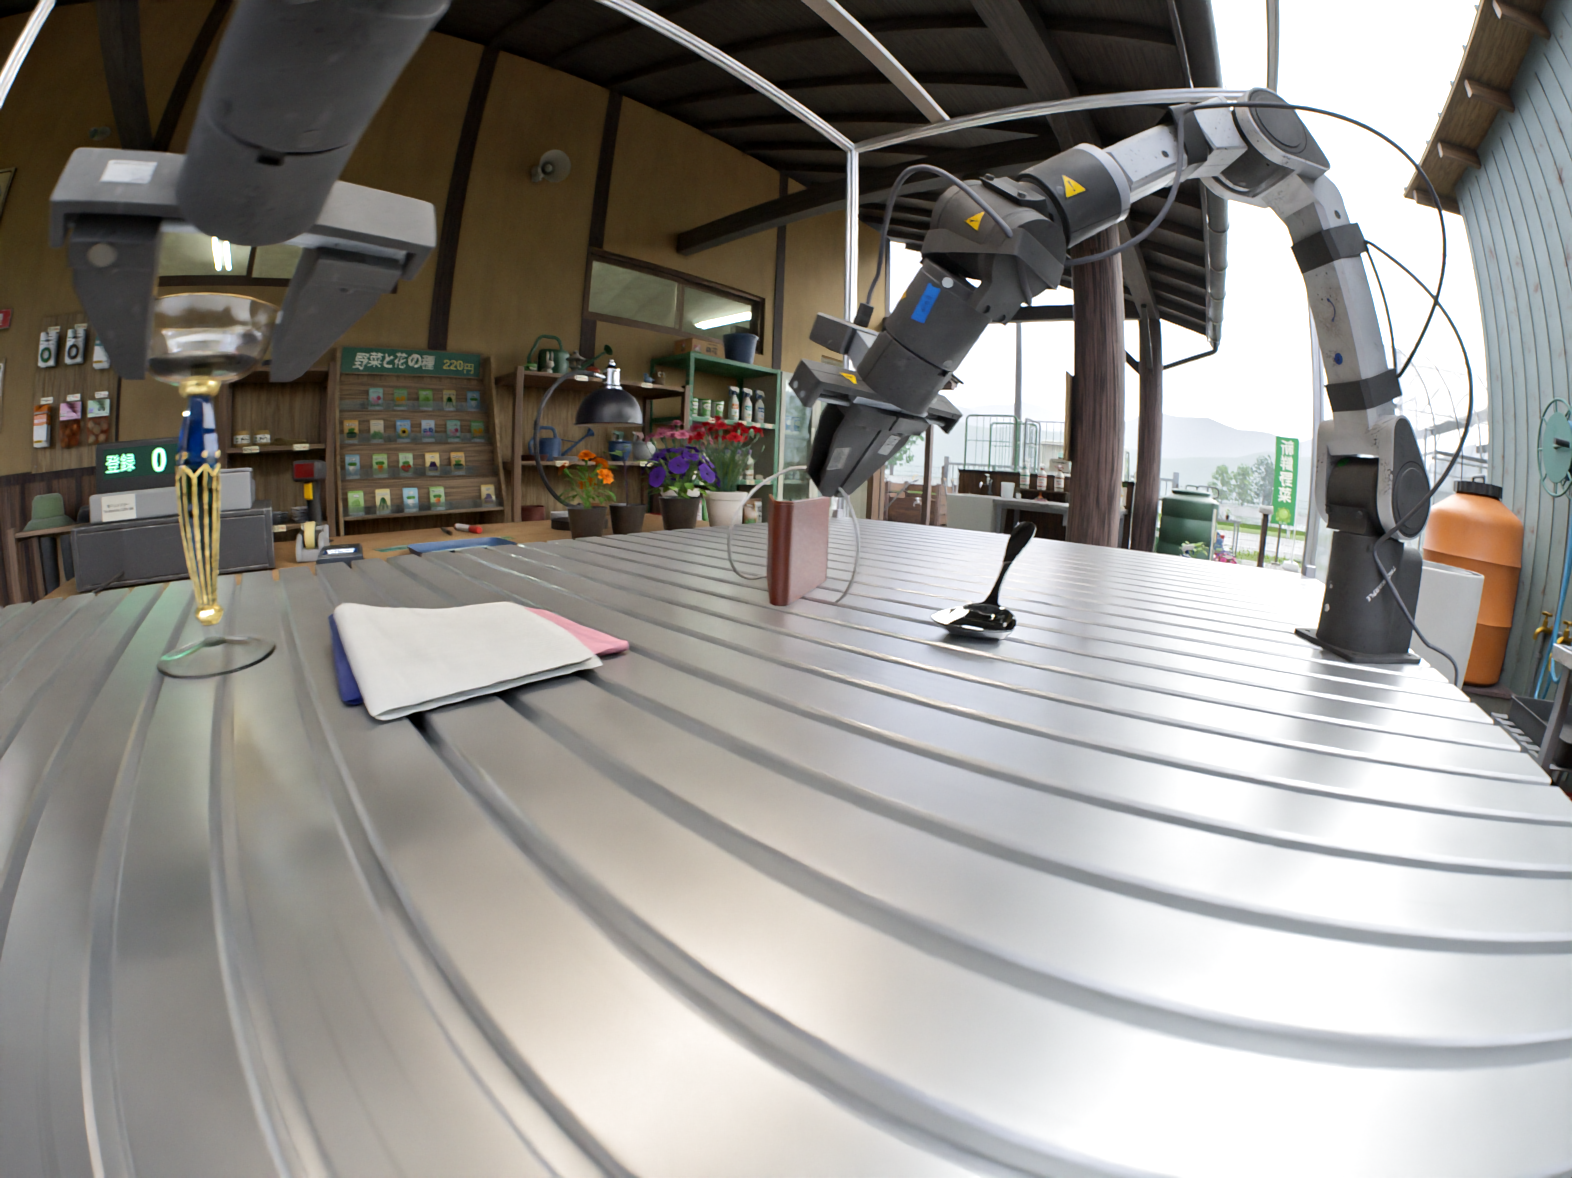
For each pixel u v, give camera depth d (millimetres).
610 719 225
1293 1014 63
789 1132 63
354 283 156
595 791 170
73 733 112
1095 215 282
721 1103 69
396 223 155
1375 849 103
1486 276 1123
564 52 2544
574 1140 63
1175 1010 78
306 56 66
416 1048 66
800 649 330
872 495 6155
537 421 1280
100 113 714
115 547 502
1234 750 187
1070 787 177
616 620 373
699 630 360
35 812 63
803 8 1770
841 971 103
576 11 1992
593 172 3127
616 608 410
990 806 168
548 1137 62
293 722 178
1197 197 2096
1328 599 315
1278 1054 60
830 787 188
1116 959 96
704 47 746
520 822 152
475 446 2713
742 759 199
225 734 171
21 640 151
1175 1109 53
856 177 1133
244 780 131
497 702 229
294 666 260
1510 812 81
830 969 103
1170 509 4040
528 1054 73
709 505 1511
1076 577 599
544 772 178
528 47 2463
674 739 212
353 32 68
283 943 77
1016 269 293
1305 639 339
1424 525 245
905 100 2478
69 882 51
